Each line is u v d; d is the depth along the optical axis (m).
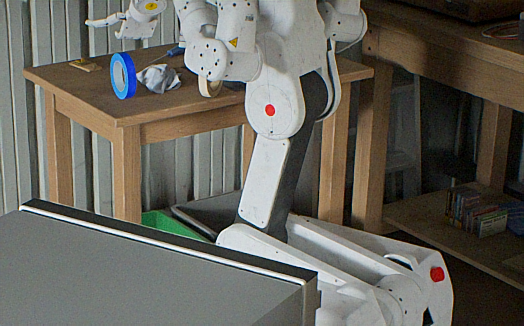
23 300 2.028
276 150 3.214
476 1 3.502
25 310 1.996
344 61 3.687
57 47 3.788
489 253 3.828
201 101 3.359
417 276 3.262
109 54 3.775
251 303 2.011
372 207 4.068
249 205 3.331
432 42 3.566
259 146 3.242
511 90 3.396
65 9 3.756
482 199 4.215
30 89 3.825
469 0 3.520
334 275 3.203
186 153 4.186
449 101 4.536
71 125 3.919
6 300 2.028
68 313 1.986
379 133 3.959
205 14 2.931
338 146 3.724
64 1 3.743
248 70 2.865
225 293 2.044
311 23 3.105
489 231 3.940
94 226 2.287
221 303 2.012
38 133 3.881
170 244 2.209
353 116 4.504
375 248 3.397
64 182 3.759
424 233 3.967
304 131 3.212
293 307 2.058
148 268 2.132
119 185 3.400
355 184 4.070
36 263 2.153
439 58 3.604
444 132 4.583
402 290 3.194
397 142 4.665
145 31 3.185
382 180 4.044
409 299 3.193
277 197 3.281
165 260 2.160
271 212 3.306
